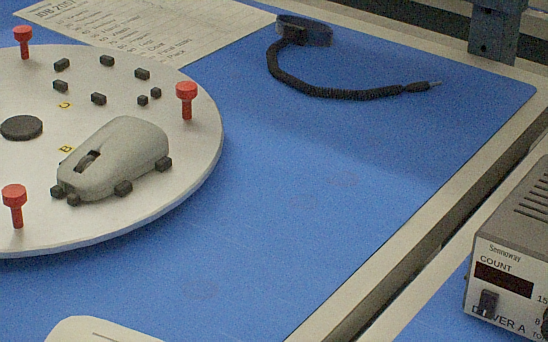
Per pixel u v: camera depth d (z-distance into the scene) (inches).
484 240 30.86
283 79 45.74
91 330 30.31
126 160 36.12
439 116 43.83
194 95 39.84
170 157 38.12
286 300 33.29
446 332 32.07
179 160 37.96
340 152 41.13
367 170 40.04
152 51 48.38
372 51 49.05
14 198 33.15
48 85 42.77
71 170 35.70
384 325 32.45
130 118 37.60
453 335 31.95
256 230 36.52
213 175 39.49
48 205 35.29
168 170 37.37
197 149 38.64
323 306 33.19
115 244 35.61
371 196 38.51
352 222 37.07
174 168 37.49
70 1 53.38
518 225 31.27
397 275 35.43
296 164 40.29
